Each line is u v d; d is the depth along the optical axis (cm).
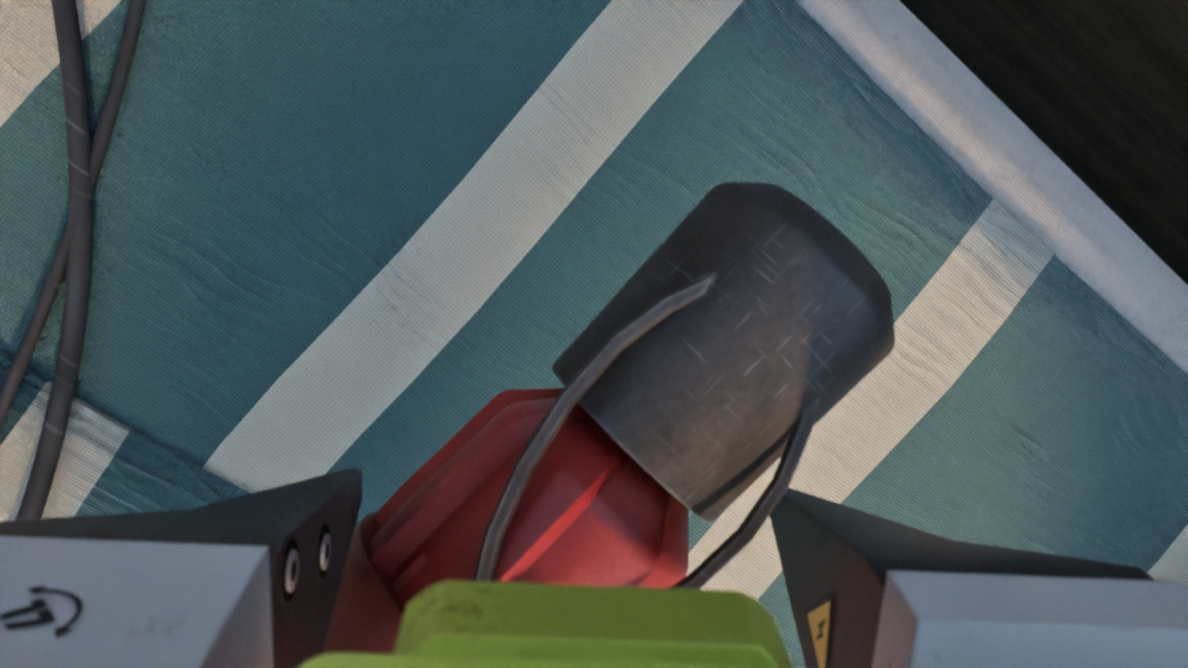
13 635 10.3
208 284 35.3
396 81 35.1
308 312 35.9
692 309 16.9
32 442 35.0
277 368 36.0
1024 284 39.5
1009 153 39.4
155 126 34.3
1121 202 90.9
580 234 36.8
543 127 36.1
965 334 39.5
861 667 13.3
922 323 39.2
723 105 36.8
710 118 36.8
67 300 34.0
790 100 37.2
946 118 38.5
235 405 36.0
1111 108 78.7
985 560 13.5
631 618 9.0
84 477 35.4
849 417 39.4
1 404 34.1
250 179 35.0
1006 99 89.5
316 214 35.4
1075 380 40.5
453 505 17.5
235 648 11.1
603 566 16.8
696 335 16.8
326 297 35.9
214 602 11.1
